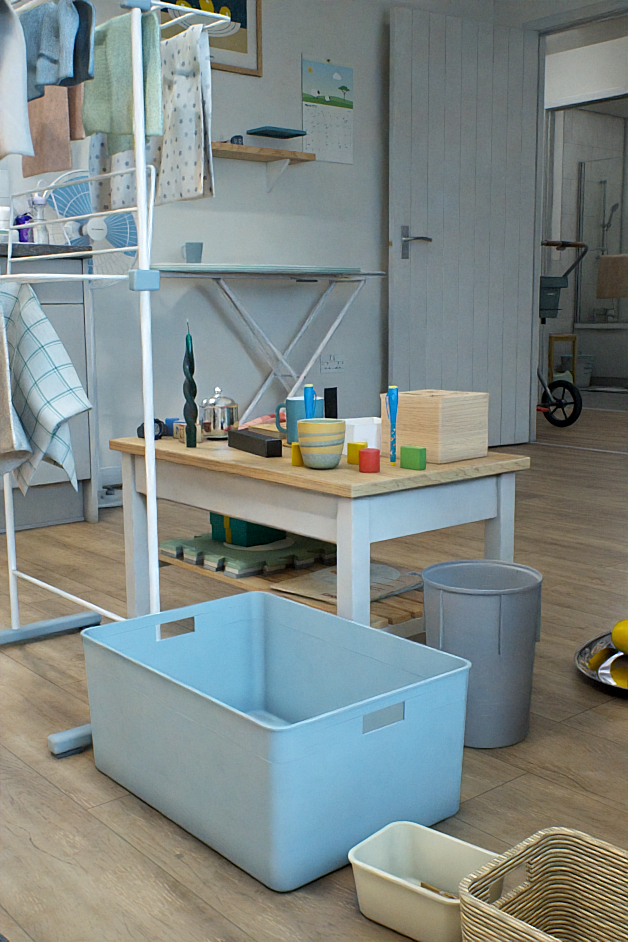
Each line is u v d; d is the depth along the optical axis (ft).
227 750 4.250
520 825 4.666
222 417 7.421
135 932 3.888
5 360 5.498
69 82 5.576
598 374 29.809
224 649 5.788
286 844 4.088
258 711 5.951
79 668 6.750
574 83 22.582
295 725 4.004
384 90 15.878
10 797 4.972
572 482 13.702
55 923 3.949
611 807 4.827
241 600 5.838
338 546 5.821
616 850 3.506
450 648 5.435
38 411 5.911
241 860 4.288
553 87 23.008
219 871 4.304
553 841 3.642
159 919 3.969
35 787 5.074
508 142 16.481
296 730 4.020
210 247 14.167
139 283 5.381
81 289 10.932
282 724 5.785
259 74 14.266
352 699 5.343
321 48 15.004
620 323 31.070
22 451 6.094
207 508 6.872
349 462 6.318
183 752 4.536
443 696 4.567
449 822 4.698
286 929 3.899
